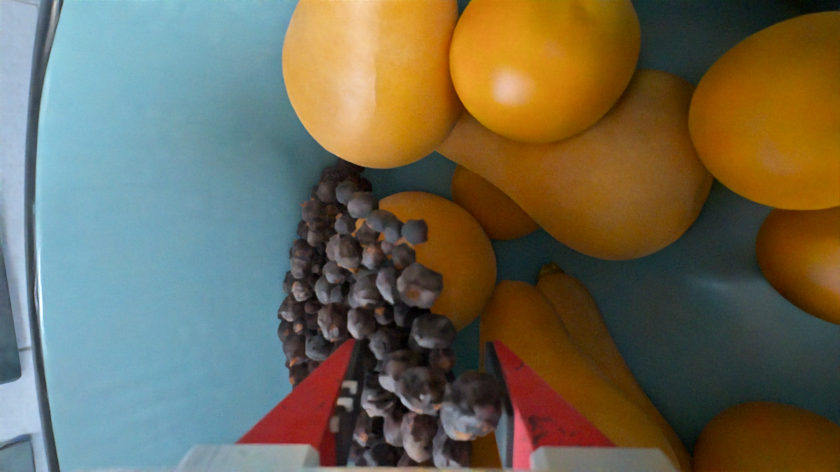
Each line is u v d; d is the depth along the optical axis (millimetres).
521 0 117
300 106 165
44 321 180
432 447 127
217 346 228
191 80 187
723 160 125
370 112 151
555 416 92
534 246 258
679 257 215
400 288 120
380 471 59
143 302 205
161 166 199
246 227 238
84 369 188
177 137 197
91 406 187
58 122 166
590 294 228
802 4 166
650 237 152
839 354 184
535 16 115
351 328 138
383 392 131
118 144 183
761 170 118
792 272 153
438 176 297
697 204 163
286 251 259
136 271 203
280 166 241
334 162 266
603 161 145
